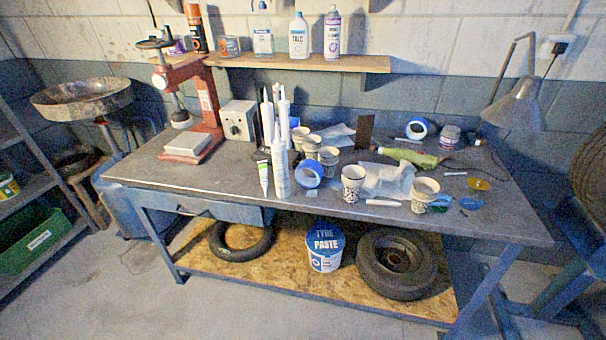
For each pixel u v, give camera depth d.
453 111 1.210
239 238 1.588
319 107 1.324
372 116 1.066
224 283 1.564
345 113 1.311
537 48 1.003
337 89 1.274
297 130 1.120
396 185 0.953
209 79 1.197
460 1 0.974
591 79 1.021
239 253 1.421
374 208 0.863
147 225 1.264
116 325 1.382
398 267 1.332
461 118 1.196
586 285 1.139
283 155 0.812
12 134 1.430
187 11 1.089
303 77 1.278
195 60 1.096
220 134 1.264
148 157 1.150
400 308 1.229
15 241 1.681
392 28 1.074
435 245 1.514
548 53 0.979
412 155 1.024
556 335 1.297
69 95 1.411
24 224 1.721
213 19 1.215
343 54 1.160
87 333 1.352
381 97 1.249
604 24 0.920
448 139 1.108
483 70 1.086
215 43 1.278
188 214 1.039
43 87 1.709
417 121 1.173
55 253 1.766
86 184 2.137
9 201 1.458
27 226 1.738
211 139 1.208
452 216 0.826
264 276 1.378
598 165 0.826
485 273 1.536
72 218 1.866
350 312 1.411
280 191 0.895
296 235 1.597
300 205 0.885
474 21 0.998
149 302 1.479
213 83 1.232
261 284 1.347
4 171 1.500
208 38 1.272
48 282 1.592
